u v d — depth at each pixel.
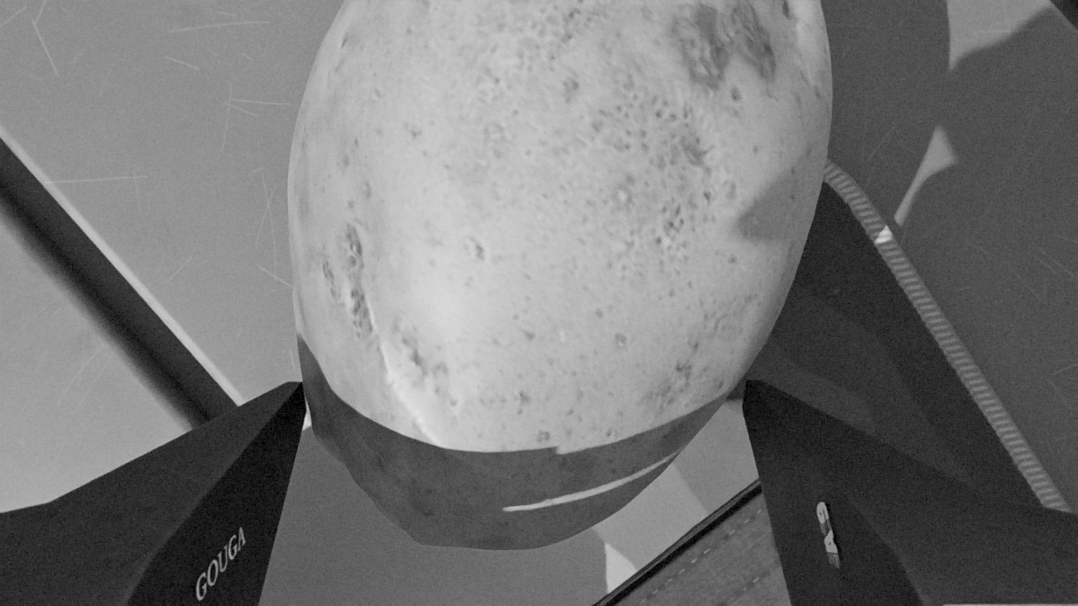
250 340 0.160
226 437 0.106
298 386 0.127
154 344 0.168
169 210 0.161
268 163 0.162
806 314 0.158
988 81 0.164
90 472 0.159
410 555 0.155
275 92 0.162
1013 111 0.164
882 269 0.158
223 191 0.161
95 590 0.074
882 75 0.164
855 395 0.157
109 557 0.077
